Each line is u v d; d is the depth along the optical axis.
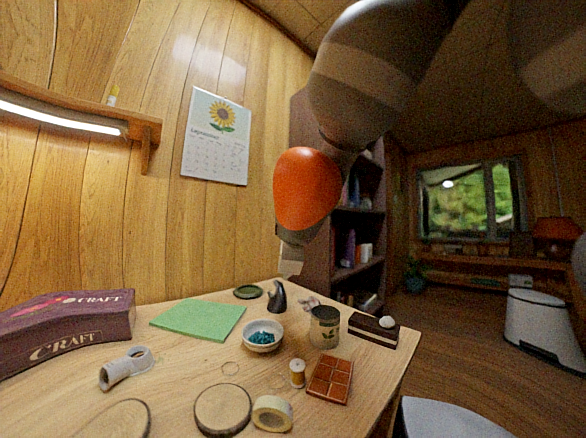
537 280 1.514
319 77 0.177
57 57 0.328
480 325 1.203
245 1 0.754
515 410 0.592
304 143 0.848
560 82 0.091
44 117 0.262
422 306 1.759
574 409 0.635
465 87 1.264
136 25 0.444
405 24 0.122
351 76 0.155
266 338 0.356
